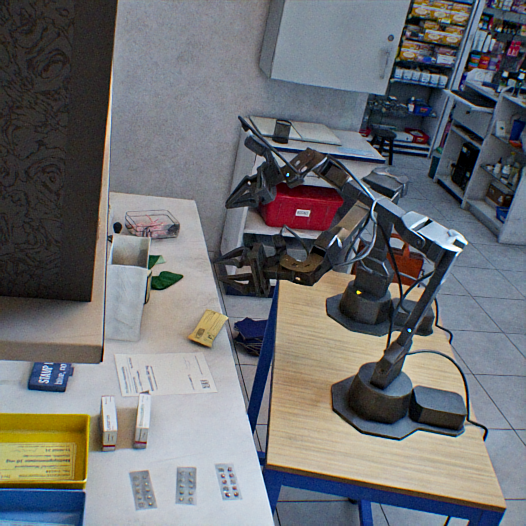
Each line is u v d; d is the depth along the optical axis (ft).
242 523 3.866
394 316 4.813
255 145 4.616
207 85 11.437
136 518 3.762
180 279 6.258
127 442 4.272
